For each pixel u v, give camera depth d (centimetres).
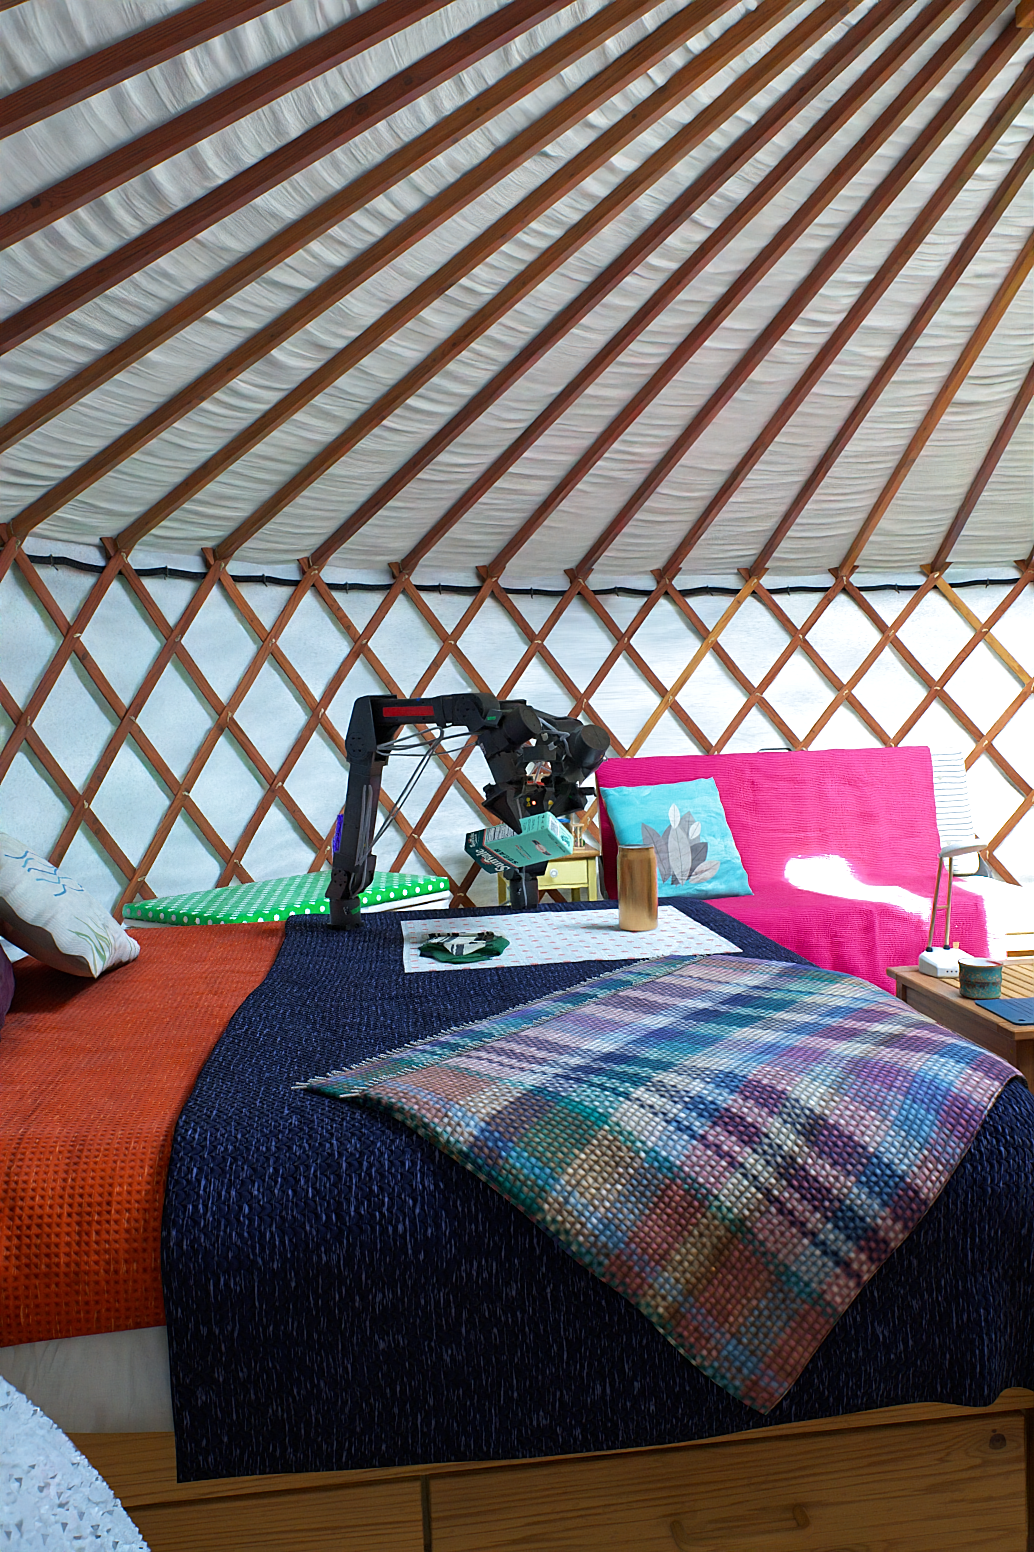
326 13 217.1
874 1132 137.5
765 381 433.8
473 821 514.6
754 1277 132.7
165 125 224.2
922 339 430.0
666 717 555.5
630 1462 139.3
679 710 553.4
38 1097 150.7
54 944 191.0
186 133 224.2
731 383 427.7
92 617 386.5
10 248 236.1
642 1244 131.0
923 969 273.1
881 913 406.1
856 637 572.3
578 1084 142.5
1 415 298.9
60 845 367.1
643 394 422.1
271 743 449.9
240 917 346.0
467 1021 175.2
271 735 449.8
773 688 568.9
